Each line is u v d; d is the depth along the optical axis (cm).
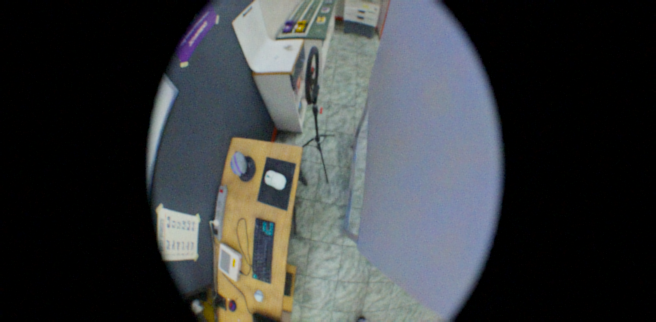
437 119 18.4
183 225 41.4
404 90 32.2
